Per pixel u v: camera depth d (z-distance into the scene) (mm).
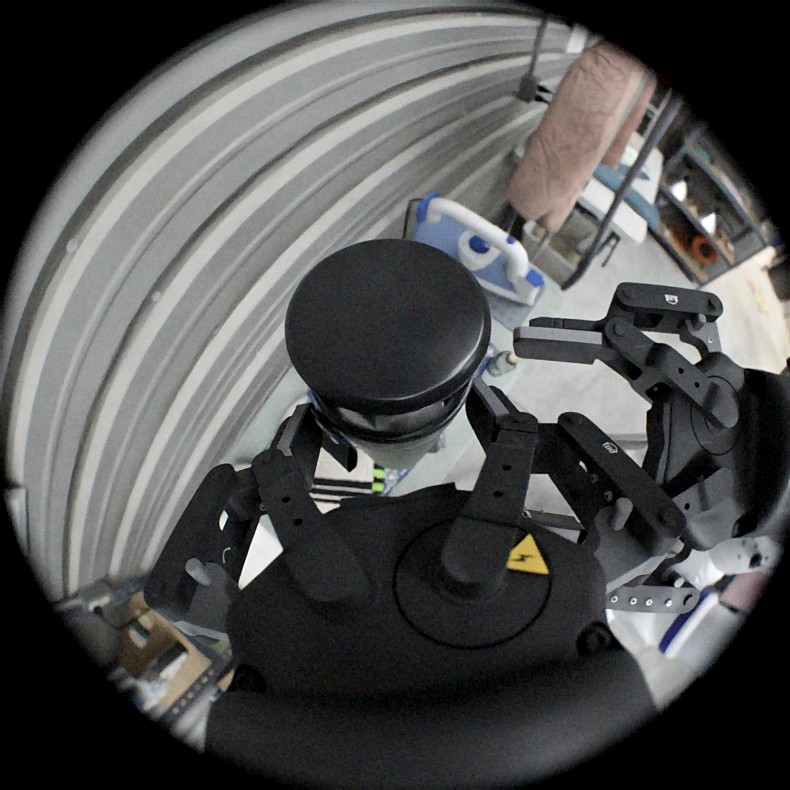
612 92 160
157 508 487
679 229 1414
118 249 171
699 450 69
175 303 295
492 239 451
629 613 339
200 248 289
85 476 260
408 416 81
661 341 1425
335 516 68
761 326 1411
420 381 76
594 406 1393
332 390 76
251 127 199
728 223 924
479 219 446
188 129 147
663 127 220
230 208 287
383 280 86
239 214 300
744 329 1415
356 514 68
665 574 67
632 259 1500
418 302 84
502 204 1324
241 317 446
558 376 1418
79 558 251
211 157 193
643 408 1380
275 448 106
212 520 69
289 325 82
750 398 57
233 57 101
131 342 272
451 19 182
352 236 548
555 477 93
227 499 79
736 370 63
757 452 50
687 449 72
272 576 52
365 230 571
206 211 244
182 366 375
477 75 352
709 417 66
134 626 413
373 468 531
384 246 91
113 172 113
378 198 516
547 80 539
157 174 154
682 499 65
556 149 324
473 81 364
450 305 84
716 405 62
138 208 162
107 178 111
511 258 459
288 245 441
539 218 545
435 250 91
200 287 318
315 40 143
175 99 101
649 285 87
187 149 161
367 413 78
